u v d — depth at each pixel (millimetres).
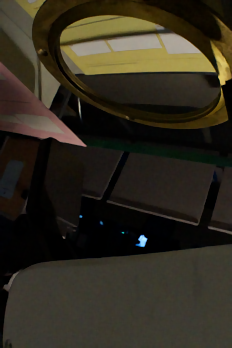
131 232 4903
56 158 126
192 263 64
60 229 120
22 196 1728
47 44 135
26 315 77
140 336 58
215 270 61
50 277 82
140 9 91
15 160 1946
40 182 115
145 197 1363
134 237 4866
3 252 115
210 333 52
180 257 67
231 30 88
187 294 60
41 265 88
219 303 55
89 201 4563
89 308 69
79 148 1743
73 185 135
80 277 77
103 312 66
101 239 9364
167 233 3543
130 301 65
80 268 79
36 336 71
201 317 55
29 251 101
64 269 81
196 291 59
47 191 115
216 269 61
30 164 1855
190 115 165
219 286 58
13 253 112
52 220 117
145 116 185
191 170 1343
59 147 130
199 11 85
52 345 67
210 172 1296
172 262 67
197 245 4022
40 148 124
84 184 1563
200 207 1221
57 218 119
